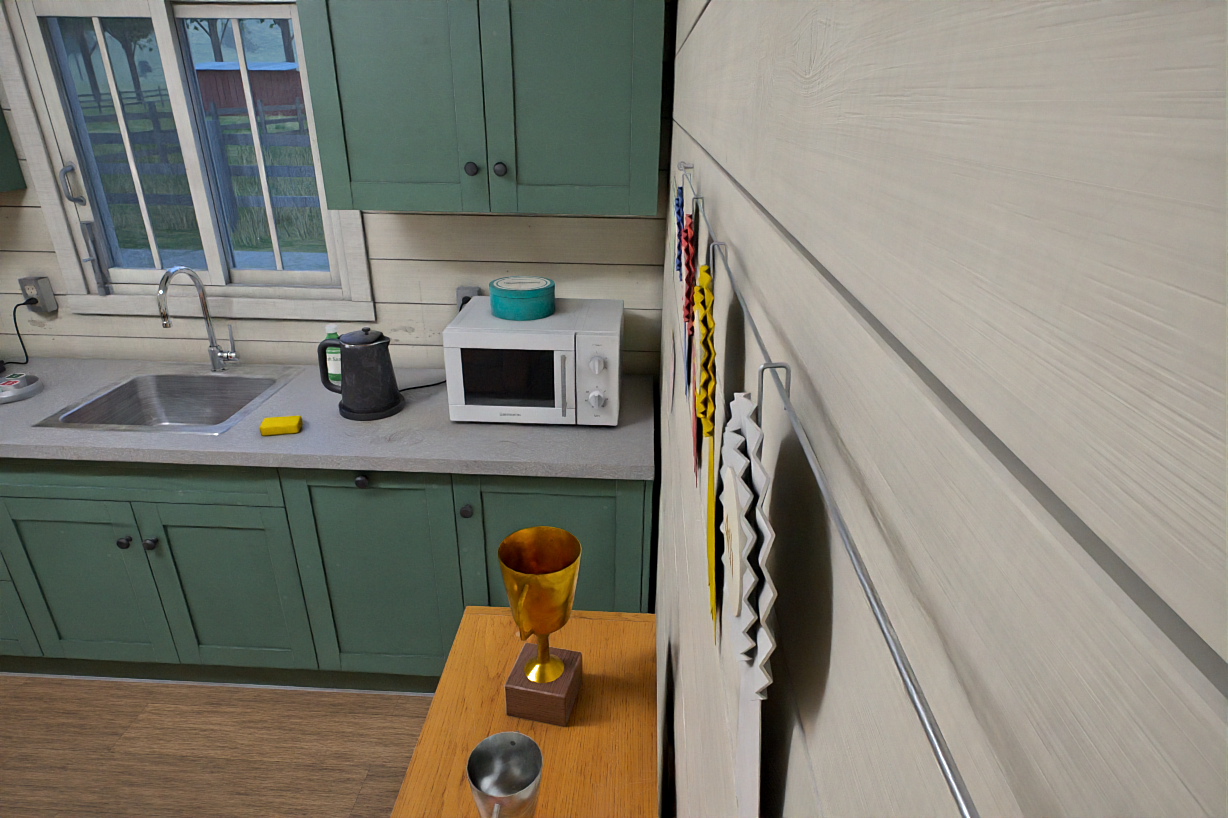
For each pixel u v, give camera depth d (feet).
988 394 0.368
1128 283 0.264
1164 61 0.249
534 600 2.696
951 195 0.420
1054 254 0.312
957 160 0.414
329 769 6.504
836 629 0.632
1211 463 0.223
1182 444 0.235
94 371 7.454
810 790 0.712
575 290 7.271
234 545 6.415
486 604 6.508
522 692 2.927
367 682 7.278
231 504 6.202
